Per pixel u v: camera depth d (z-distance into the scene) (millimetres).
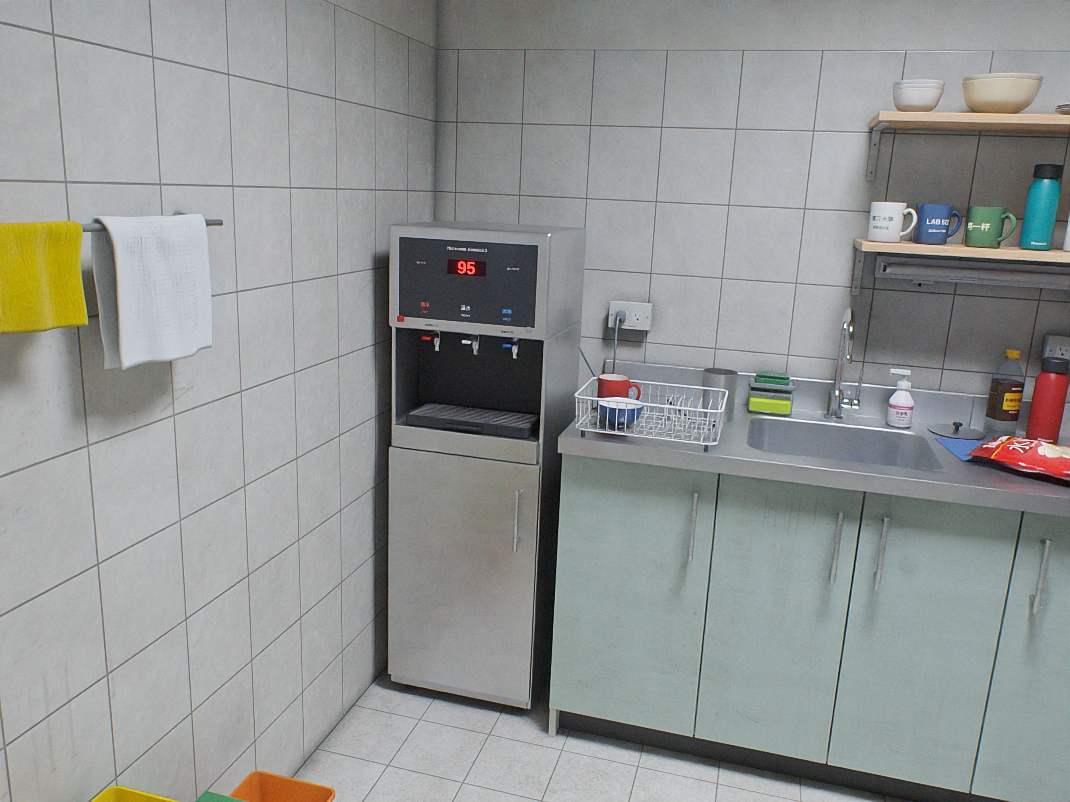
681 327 2438
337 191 1989
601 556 2104
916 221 2057
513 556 2225
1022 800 1953
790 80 2223
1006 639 1885
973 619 1895
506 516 2206
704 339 2428
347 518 2215
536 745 2234
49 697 1305
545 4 2347
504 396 2318
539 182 2458
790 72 2219
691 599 2064
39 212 1195
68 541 1309
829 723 2038
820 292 2317
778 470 1900
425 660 2369
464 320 2119
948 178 2174
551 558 2389
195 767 1687
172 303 1350
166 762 1597
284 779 1778
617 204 2412
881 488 1848
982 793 1974
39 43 1166
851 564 1941
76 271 1161
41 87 1177
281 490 1889
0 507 1184
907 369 2299
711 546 2023
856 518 1916
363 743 2211
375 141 2147
